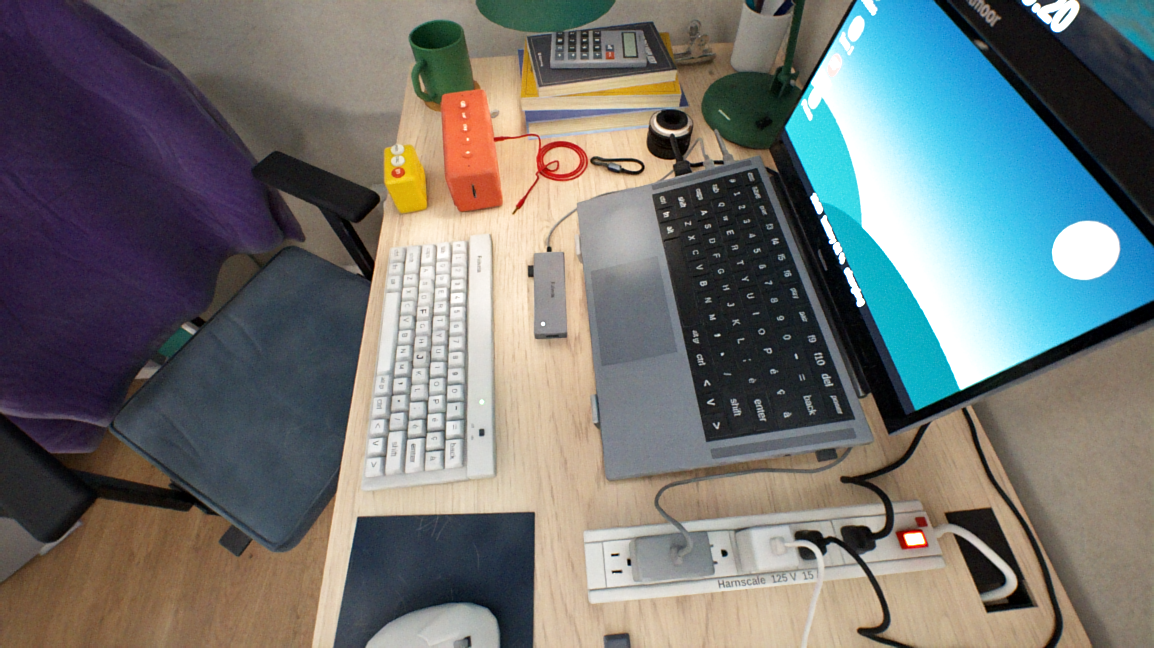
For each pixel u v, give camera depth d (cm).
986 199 27.0
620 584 38.2
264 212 87.2
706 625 39.6
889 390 34.5
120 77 62.2
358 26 81.8
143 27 78.6
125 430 79.0
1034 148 24.4
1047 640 38.4
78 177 63.7
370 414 48.3
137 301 77.3
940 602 40.0
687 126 65.6
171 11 76.9
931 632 38.9
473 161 58.9
